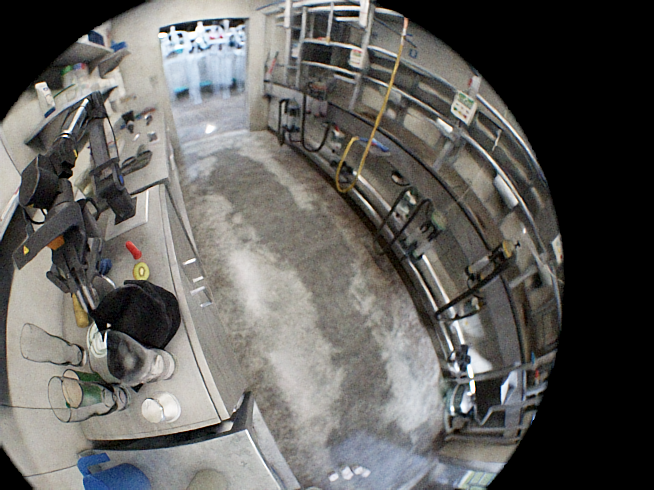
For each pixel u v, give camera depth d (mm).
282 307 1338
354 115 994
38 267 289
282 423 1019
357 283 1424
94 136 271
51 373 240
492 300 527
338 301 1362
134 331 307
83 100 153
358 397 1075
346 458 876
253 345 1230
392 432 926
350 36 776
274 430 998
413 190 903
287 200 1764
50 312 314
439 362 1115
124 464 216
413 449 813
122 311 310
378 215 1428
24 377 141
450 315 912
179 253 528
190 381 333
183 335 370
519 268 607
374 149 958
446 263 937
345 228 1648
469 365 727
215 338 644
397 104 1289
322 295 1379
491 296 533
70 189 180
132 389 313
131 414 289
